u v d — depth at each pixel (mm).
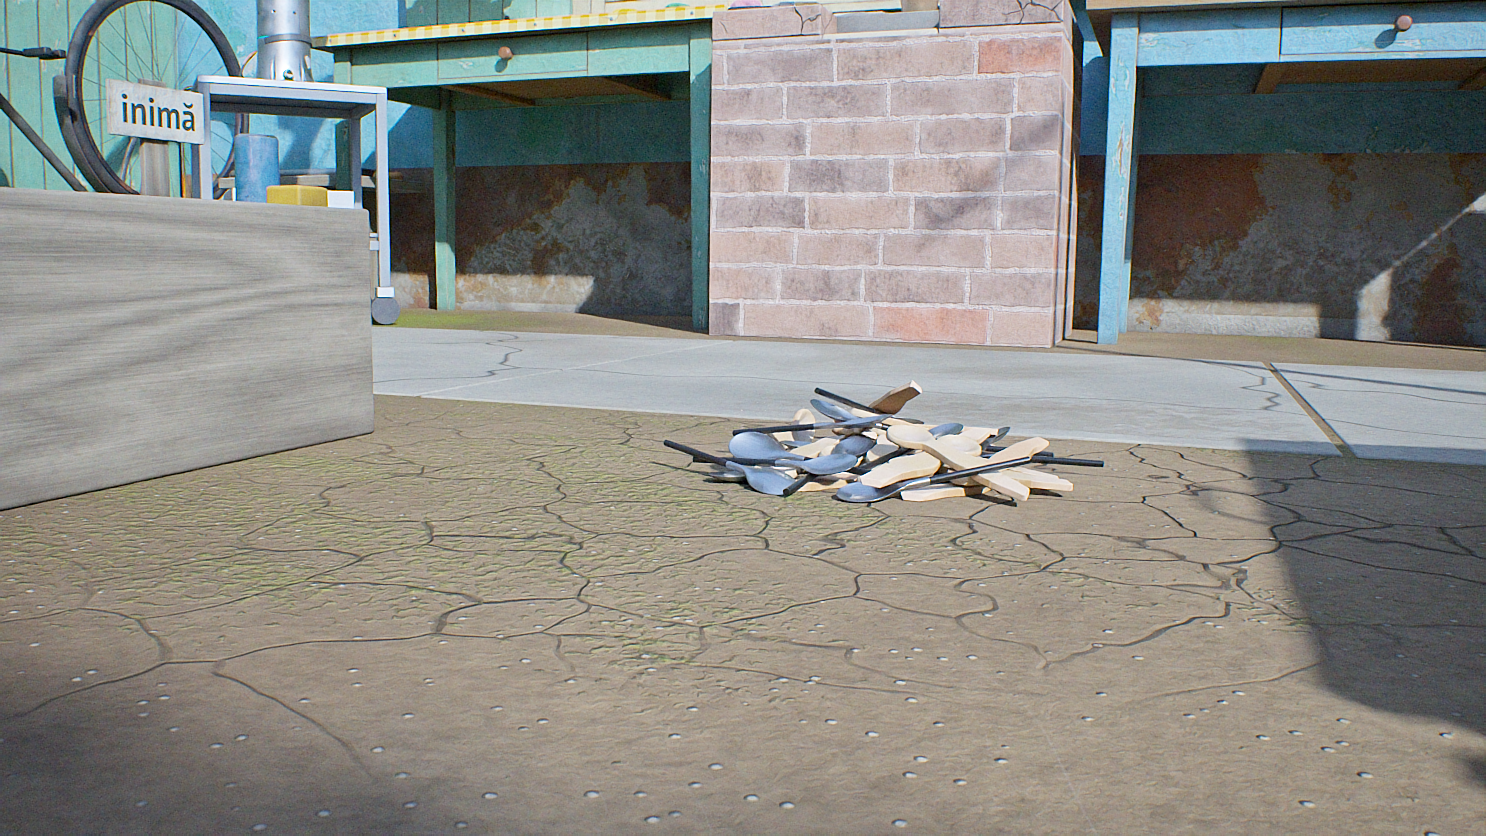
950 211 2364
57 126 3572
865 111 2402
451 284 3597
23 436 753
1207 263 2889
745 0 3061
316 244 1008
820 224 2465
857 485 832
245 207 927
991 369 1814
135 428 839
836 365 1847
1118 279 2441
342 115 3027
